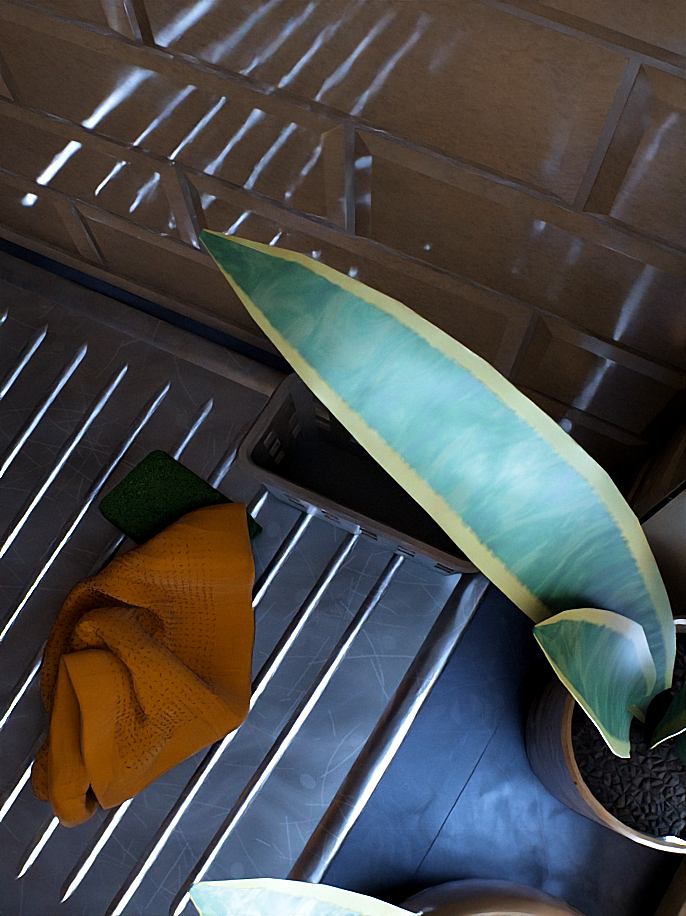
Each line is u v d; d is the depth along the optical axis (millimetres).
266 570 735
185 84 476
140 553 685
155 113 515
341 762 695
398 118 425
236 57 435
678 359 508
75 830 682
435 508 376
